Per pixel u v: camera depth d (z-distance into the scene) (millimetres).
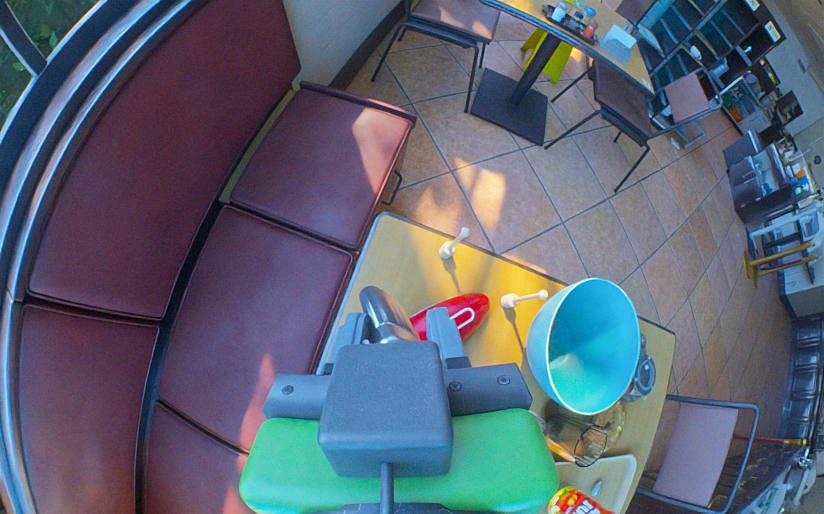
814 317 1341
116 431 351
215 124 516
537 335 329
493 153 1366
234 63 479
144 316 463
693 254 1494
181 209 512
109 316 363
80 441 238
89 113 204
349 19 1006
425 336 363
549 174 1393
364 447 54
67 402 226
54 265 214
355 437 54
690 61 1161
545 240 1291
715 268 1529
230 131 573
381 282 415
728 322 1443
